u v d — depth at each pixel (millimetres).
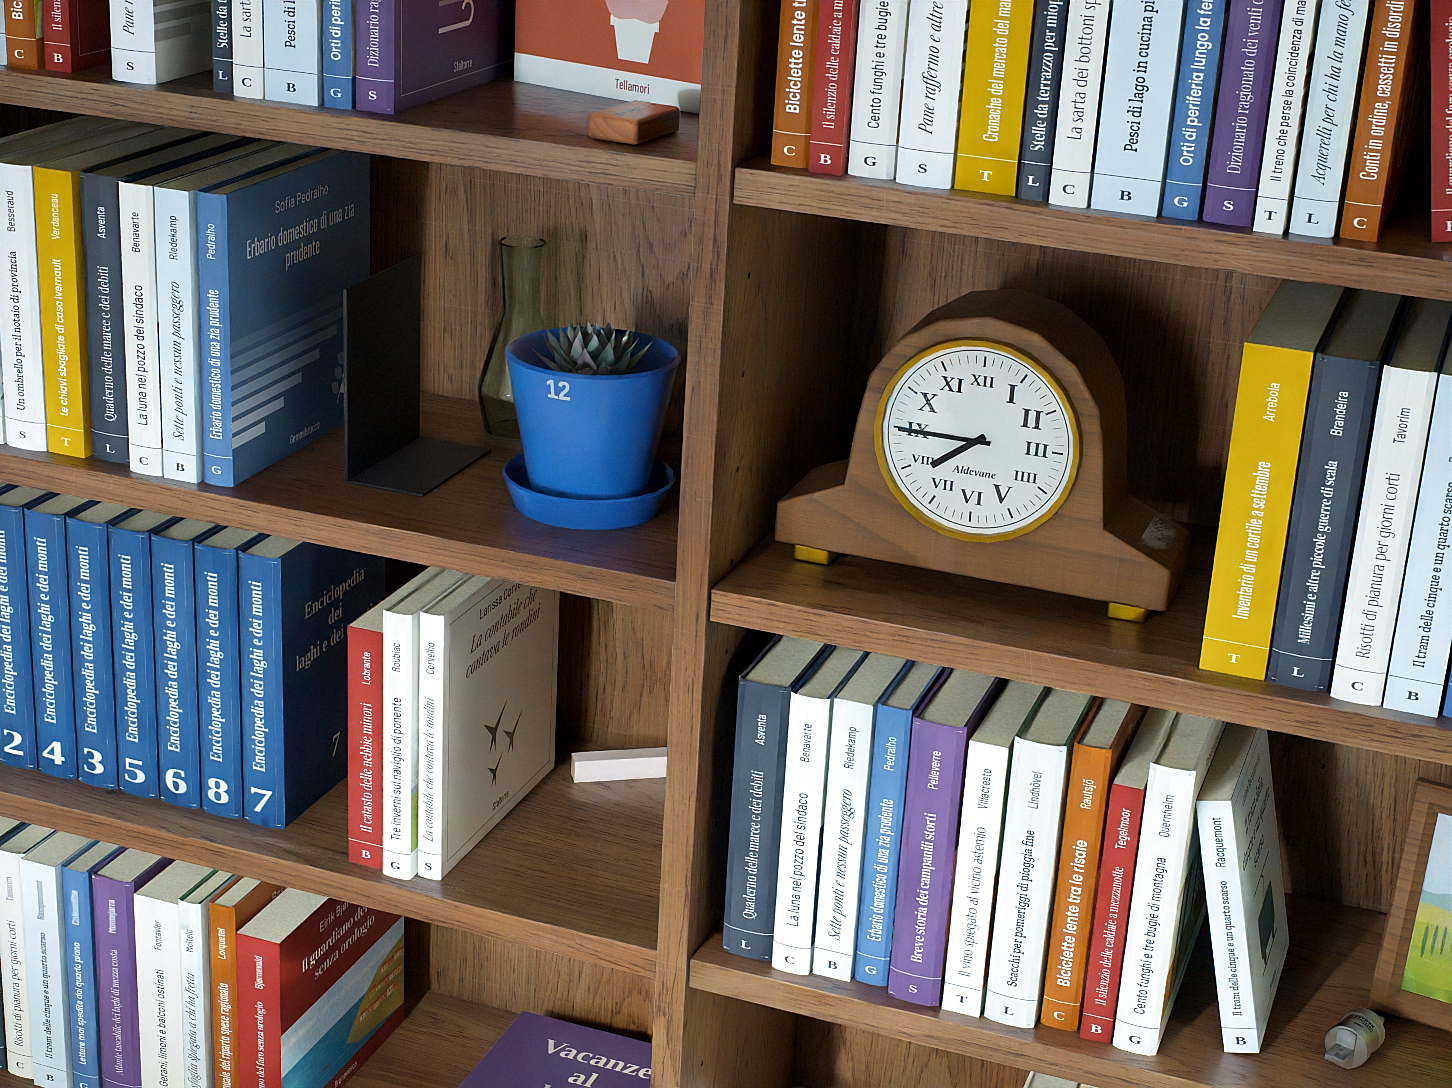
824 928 1556
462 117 1478
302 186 1626
